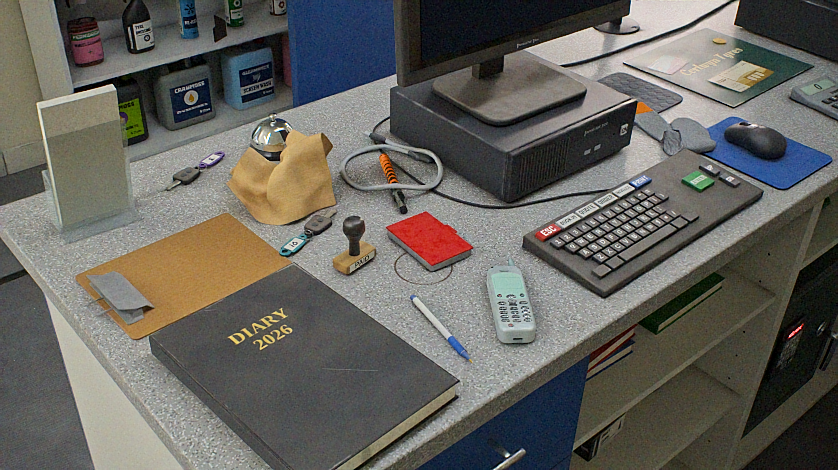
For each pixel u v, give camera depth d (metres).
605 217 1.276
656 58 1.803
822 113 1.626
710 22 1.986
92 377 1.231
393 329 1.103
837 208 1.824
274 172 1.292
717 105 1.642
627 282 1.194
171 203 1.324
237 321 1.065
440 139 1.407
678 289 1.220
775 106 1.645
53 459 2.115
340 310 1.087
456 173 1.417
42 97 3.130
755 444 2.068
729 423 1.861
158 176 1.386
